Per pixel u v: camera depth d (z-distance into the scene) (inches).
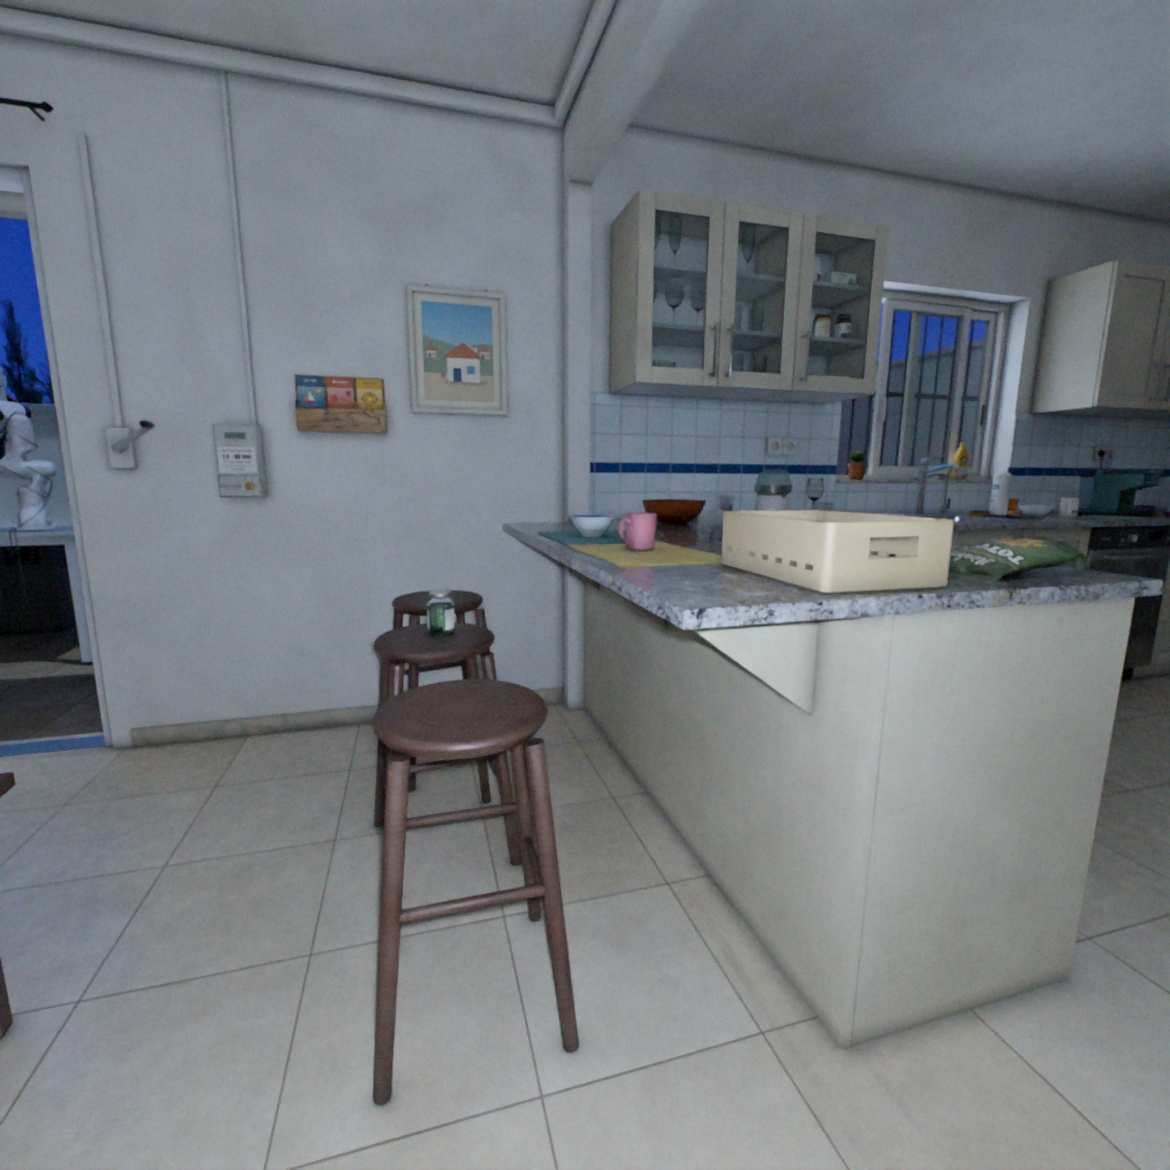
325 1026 45.83
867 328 102.61
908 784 41.37
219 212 85.05
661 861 65.81
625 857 66.49
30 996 48.39
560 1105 40.09
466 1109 39.82
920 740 40.98
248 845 68.44
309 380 91.51
